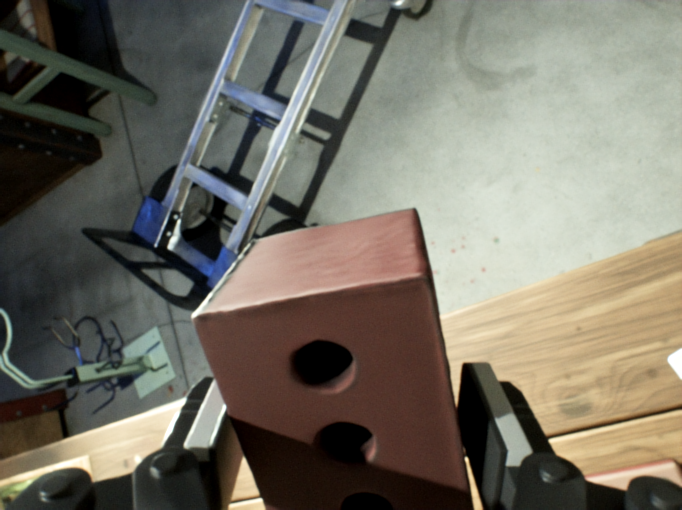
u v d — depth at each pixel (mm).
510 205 1232
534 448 105
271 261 123
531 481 90
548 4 1217
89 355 1907
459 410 137
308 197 1498
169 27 1811
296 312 98
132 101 1877
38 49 1416
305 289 101
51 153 1801
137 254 1816
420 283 94
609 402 374
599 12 1163
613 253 1123
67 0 1972
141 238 1405
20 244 2156
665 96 1093
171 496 86
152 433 584
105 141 1935
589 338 383
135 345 1787
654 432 359
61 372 1980
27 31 1522
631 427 366
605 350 377
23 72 1531
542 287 400
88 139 1904
